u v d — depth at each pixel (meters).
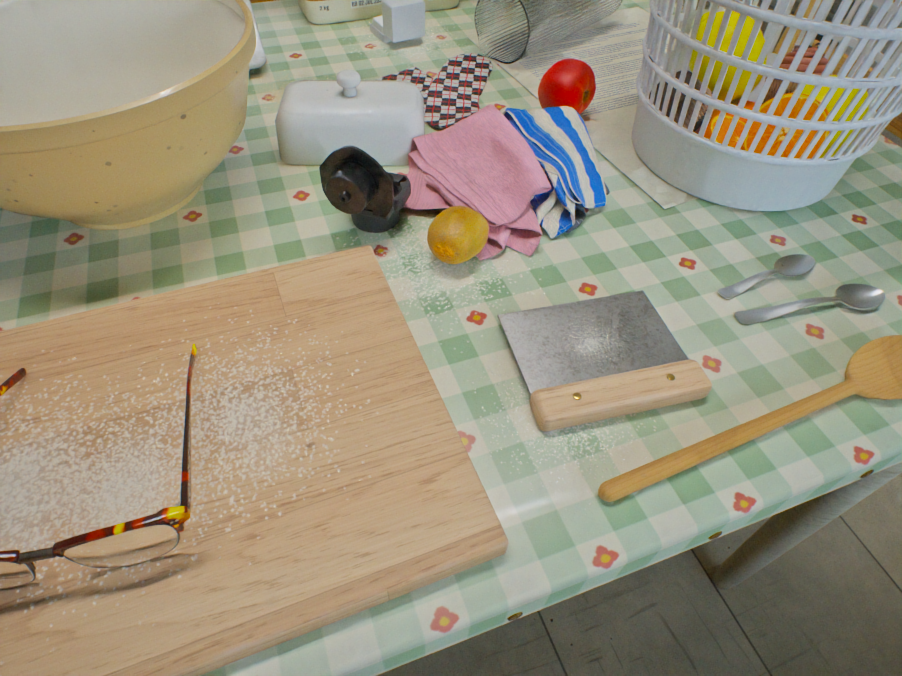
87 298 0.453
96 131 0.370
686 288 0.480
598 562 0.331
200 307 0.425
